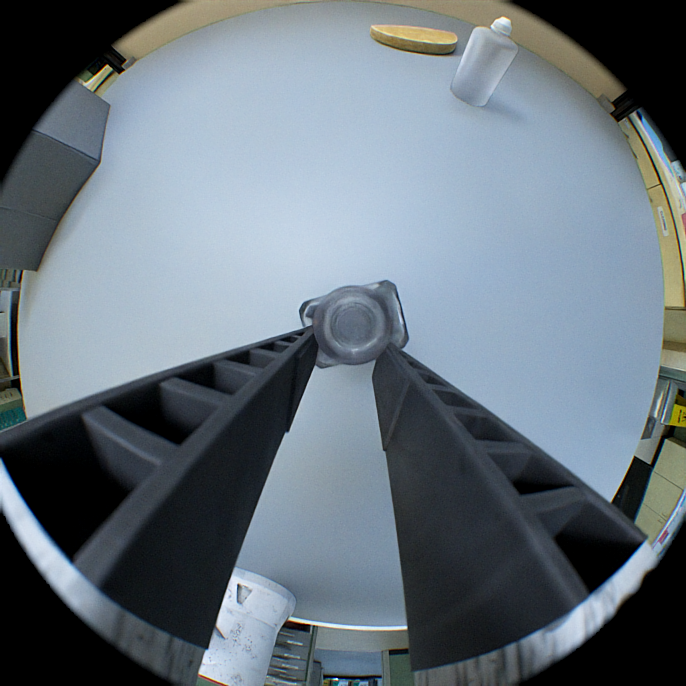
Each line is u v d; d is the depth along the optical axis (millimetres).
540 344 198
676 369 275
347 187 192
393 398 64
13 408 886
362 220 195
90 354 220
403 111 180
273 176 193
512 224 188
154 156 192
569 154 169
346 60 171
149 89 174
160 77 170
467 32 139
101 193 198
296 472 218
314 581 236
